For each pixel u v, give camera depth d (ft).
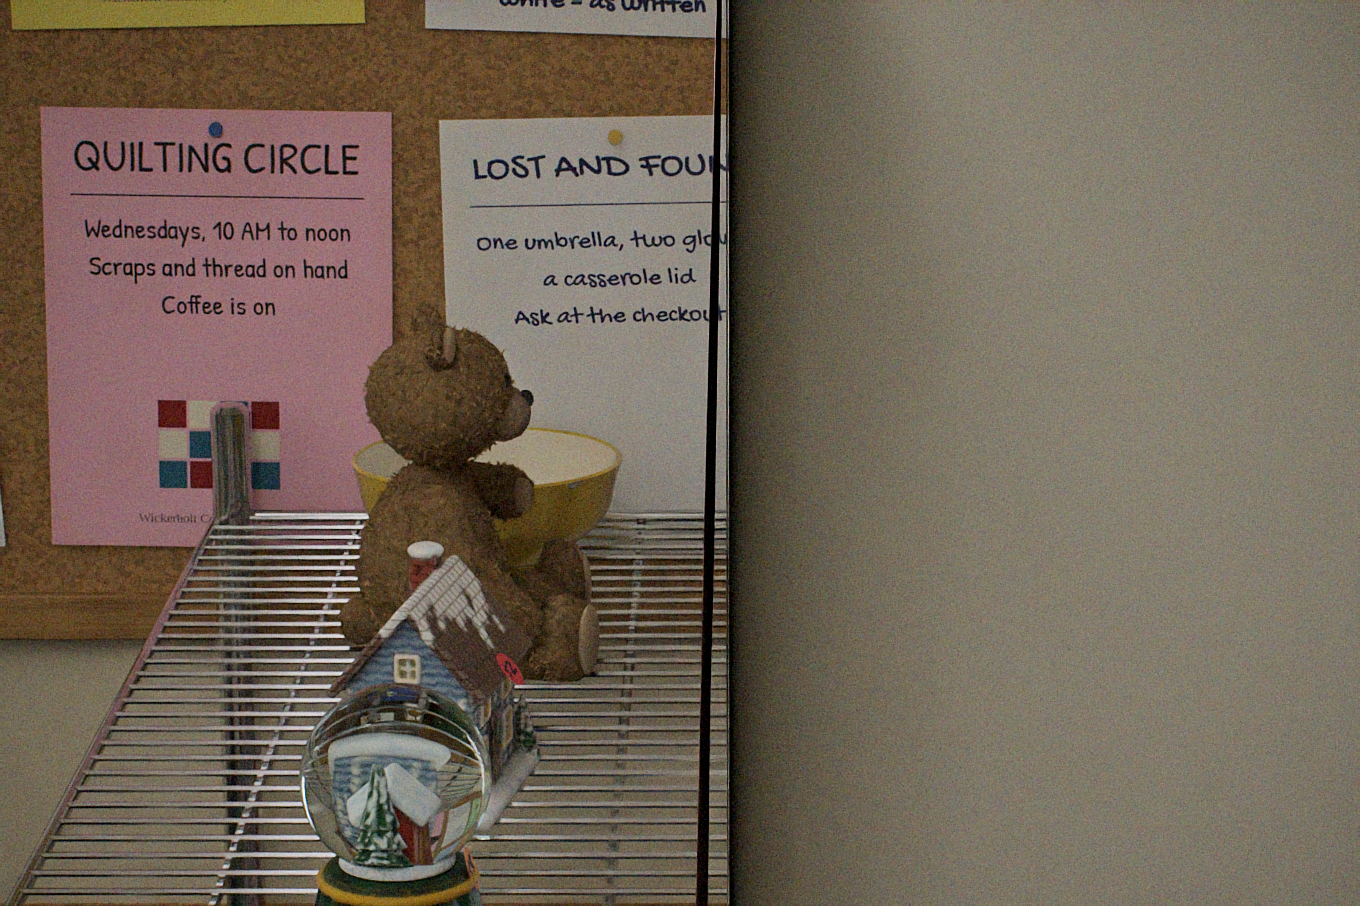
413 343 6.461
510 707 5.925
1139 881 1.406
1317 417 1.363
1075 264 1.349
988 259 1.349
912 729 1.392
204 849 7.952
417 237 7.589
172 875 5.534
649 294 7.599
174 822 5.762
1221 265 1.349
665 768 7.901
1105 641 1.384
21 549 7.753
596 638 6.457
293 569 7.214
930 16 1.328
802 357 1.358
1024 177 1.342
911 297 1.353
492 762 5.817
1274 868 1.405
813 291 1.353
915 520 1.373
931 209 1.345
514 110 7.525
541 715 6.293
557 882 7.964
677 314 7.609
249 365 7.640
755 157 1.348
